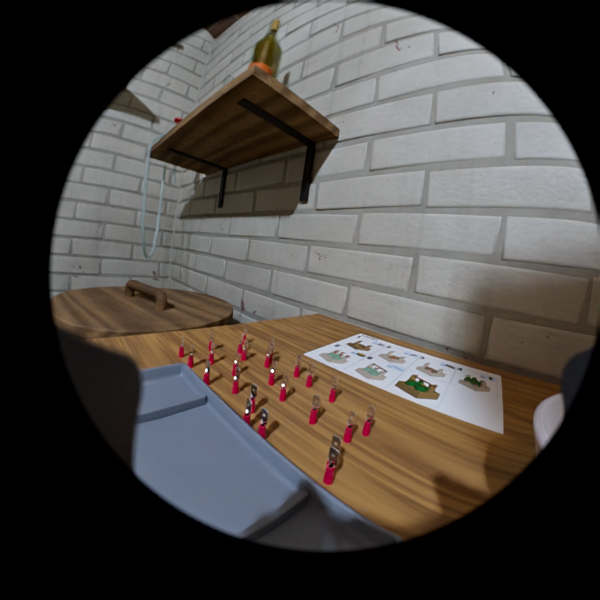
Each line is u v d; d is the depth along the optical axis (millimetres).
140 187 988
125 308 433
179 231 1084
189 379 183
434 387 242
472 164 355
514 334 313
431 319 387
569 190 271
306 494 98
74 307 371
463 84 359
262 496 99
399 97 434
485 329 339
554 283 285
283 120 471
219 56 985
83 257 855
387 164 445
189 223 1012
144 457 103
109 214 909
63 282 796
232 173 804
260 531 77
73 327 304
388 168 446
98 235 888
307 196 565
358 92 490
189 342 269
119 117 849
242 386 199
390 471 128
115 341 231
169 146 651
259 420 160
